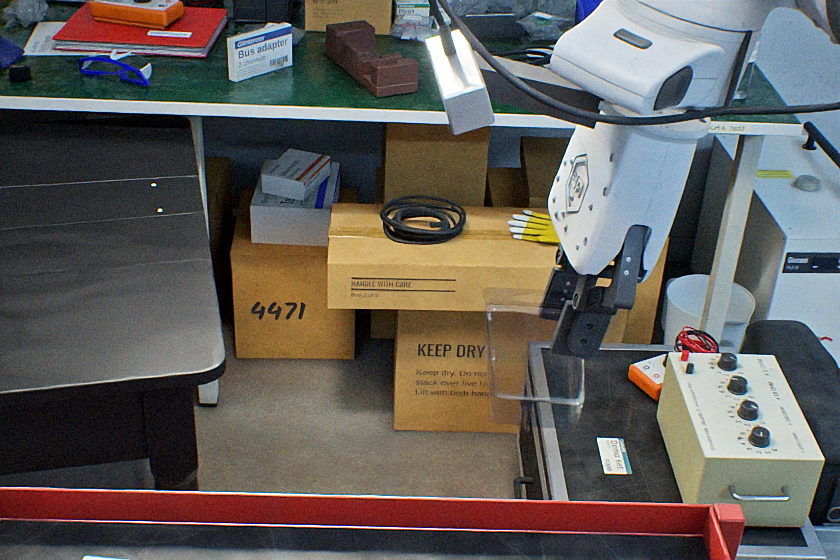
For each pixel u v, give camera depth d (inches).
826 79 118.93
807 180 108.39
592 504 44.33
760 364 81.30
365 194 125.38
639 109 23.23
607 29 24.28
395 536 44.47
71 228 71.53
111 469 95.16
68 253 68.84
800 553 74.02
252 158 122.95
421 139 101.91
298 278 105.33
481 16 98.18
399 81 85.90
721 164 117.07
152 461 62.59
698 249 124.36
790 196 106.96
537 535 44.85
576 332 28.60
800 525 75.34
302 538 44.15
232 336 113.02
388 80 85.42
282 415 102.43
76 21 94.86
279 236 105.20
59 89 84.59
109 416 60.85
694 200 126.23
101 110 83.73
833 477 84.37
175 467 63.18
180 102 83.62
